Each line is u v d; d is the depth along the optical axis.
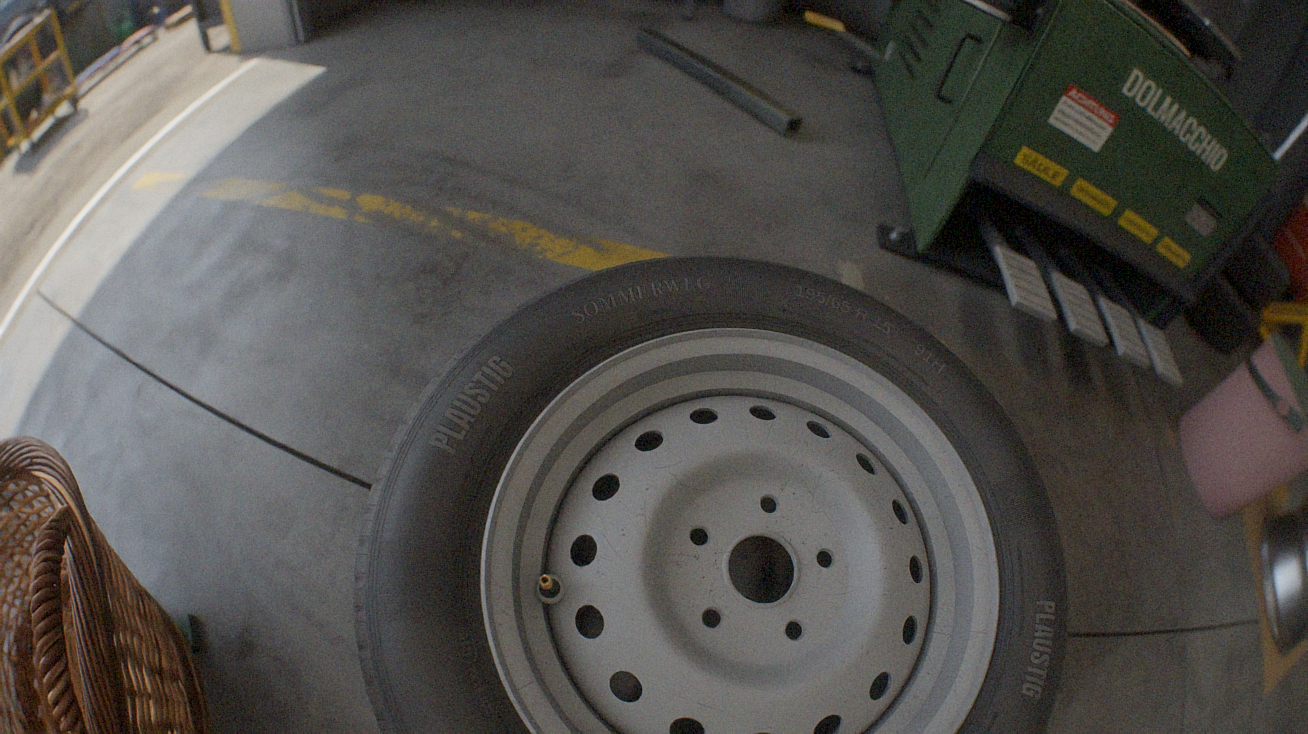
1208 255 0.565
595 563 0.344
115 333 0.511
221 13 1.128
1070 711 0.428
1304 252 1.064
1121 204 0.588
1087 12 0.384
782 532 0.388
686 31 1.376
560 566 0.351
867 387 0.443
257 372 0.539
